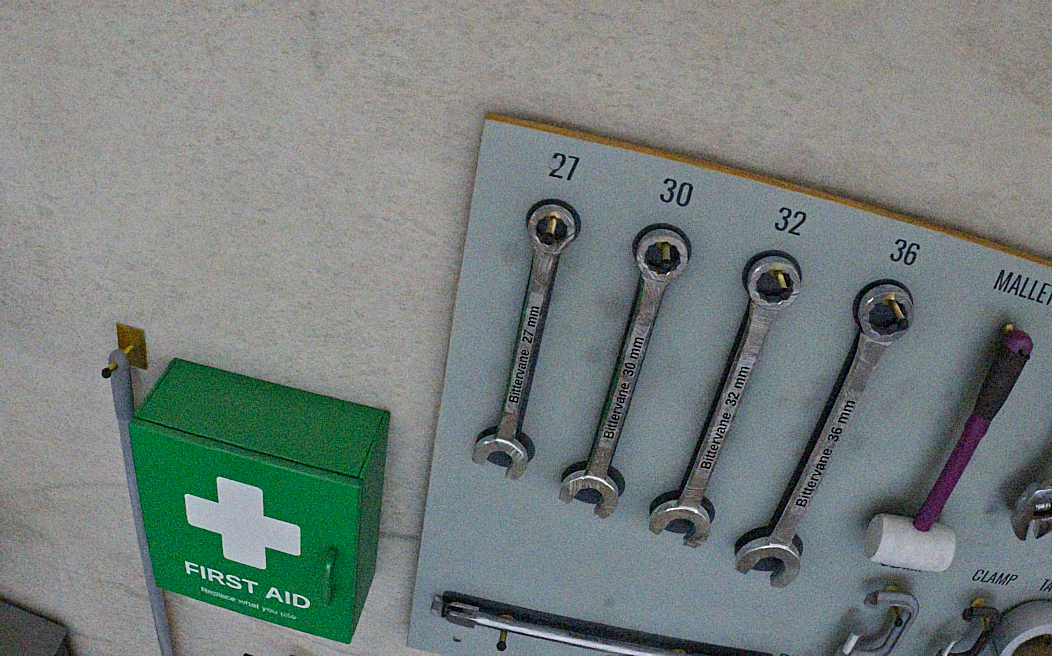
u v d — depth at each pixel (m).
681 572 1.094
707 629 1.149
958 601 1.059
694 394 0.942
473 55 0.814
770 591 1.092
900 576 1.047
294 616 1.116
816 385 0.911
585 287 0.892
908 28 0.725
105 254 1.009
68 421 1.184
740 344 0.877
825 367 0.897
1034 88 0.726
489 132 0.818
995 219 0.808
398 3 0.795
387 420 1.057
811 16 0.738
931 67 0.740
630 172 0.818
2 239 1.023
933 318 0.844
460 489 1.071
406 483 1.129
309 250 0.961
